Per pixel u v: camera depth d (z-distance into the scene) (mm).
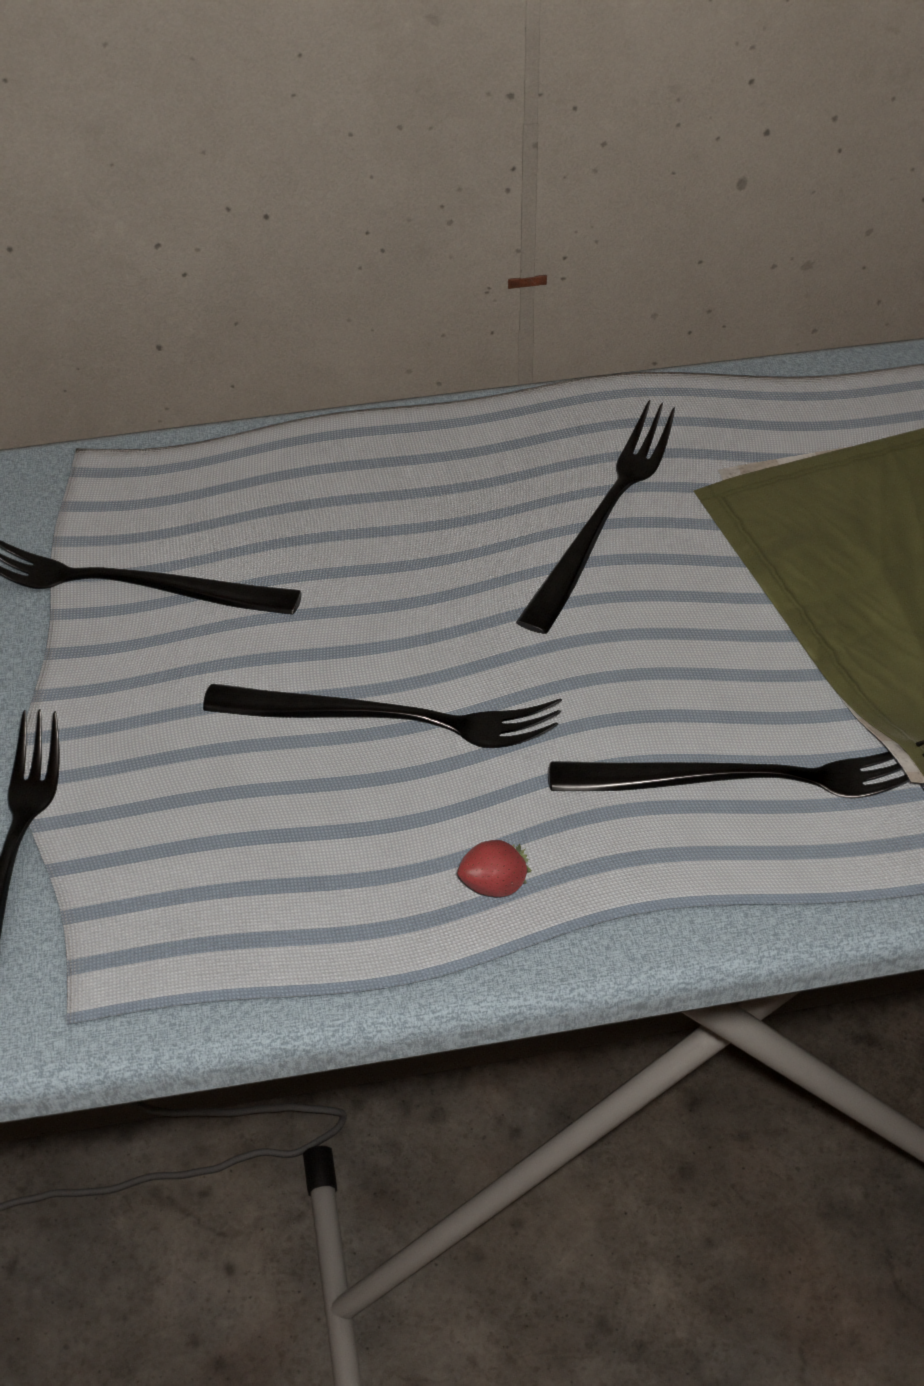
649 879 614
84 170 766
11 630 708
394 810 638
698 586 720
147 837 630
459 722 664
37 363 846
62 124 746
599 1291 1398
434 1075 1541
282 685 683
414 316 867
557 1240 1430
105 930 601
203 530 748
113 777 650
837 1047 1555
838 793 639
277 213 804
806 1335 1369
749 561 728
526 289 866
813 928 600
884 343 844
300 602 716
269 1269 1414
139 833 631
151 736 665
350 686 682
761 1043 962
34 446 795
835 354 835
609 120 797
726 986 593
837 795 639
